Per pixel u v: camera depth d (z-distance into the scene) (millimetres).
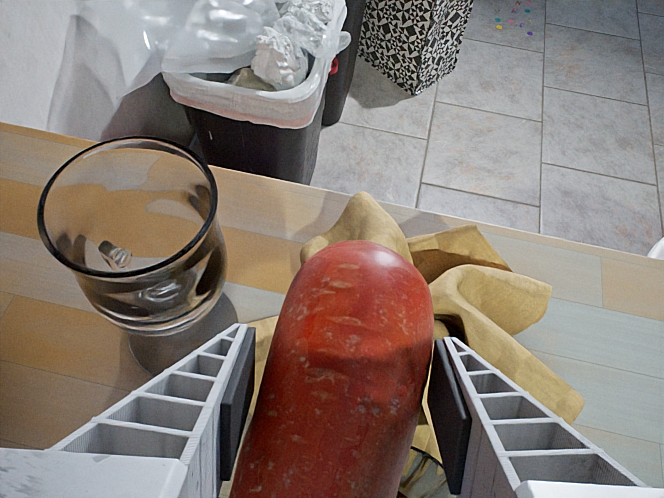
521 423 98
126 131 1230
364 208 348
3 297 362
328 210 413
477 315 280
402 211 416
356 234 342
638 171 1680
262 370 333
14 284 367
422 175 1628
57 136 436
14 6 815
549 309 379
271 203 413
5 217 394
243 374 117
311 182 1590
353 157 1648
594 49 1973
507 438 98
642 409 346
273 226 402
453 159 1665
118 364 343
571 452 90
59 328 353
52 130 967
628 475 85
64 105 986
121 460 75
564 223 1562
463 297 312
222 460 106
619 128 1772
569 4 2105
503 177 1639
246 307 368
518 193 1610
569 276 394
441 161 1658
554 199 1606
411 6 1579
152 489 70
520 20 2037
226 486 310
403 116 1748
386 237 320
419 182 1613
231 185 420
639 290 391
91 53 1034
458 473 107
